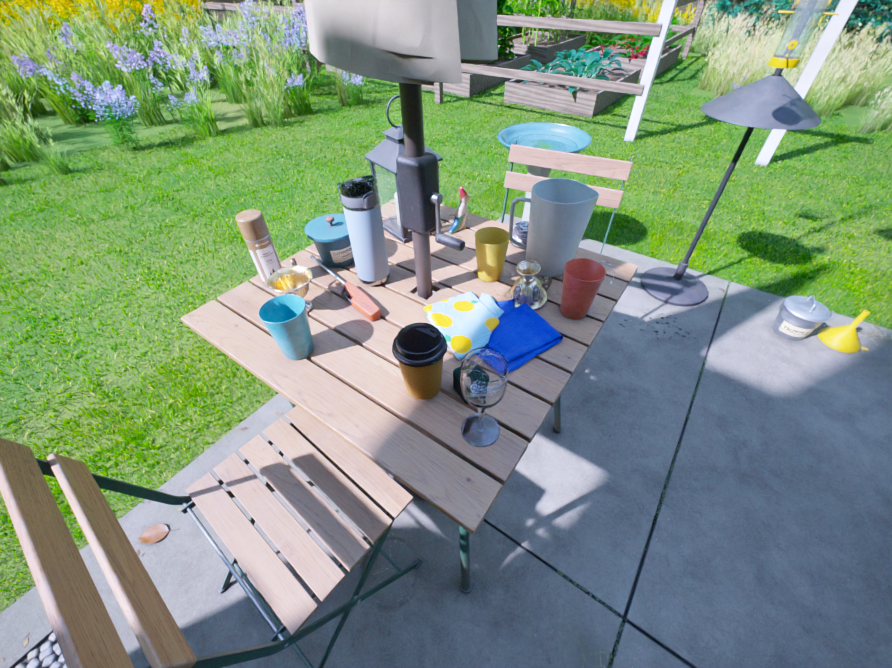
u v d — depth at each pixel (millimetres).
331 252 975
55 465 629
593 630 1047
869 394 1595
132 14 5579
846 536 1208
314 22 527
